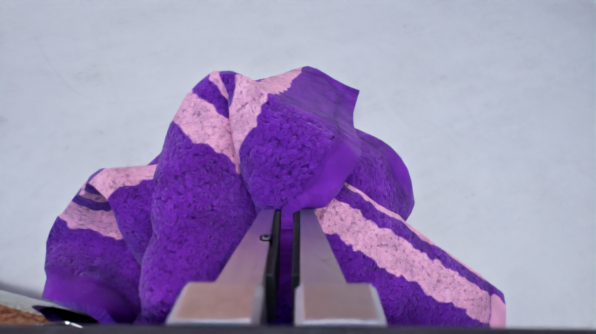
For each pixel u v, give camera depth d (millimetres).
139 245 99
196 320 53
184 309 55
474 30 238
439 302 119
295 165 100
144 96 171
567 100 211
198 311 55
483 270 145
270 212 97
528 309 139
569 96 213
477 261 147
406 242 119
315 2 232
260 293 60
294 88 154
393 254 116
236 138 102
